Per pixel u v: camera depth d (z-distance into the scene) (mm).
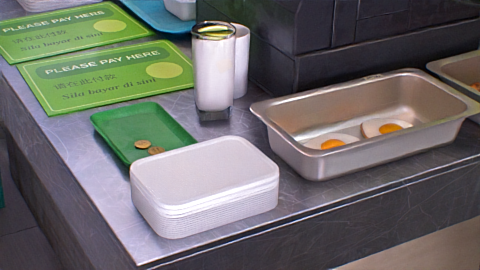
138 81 1367
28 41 1514
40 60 1437
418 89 1273
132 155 1146
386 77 1261
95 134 1206
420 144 1153
